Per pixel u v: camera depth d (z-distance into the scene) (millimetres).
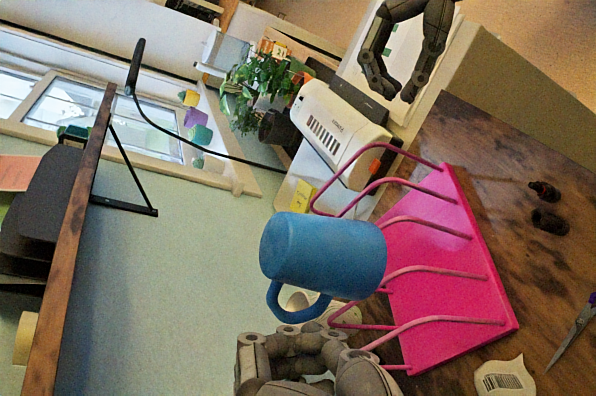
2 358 443
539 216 387
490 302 451
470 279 484
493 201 499
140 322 598
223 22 1890
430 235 560
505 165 494
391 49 786
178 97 1882
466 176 547
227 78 1449
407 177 653
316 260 392
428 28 397
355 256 408
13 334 478
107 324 565
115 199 850
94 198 806
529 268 435
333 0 2763
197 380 552
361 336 660
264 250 425
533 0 1325
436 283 530
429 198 577
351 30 2445
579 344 366
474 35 608
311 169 977
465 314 478
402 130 719
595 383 344
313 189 931
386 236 640
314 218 414
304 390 179
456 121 583
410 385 544
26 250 451
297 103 948
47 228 455
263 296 789
